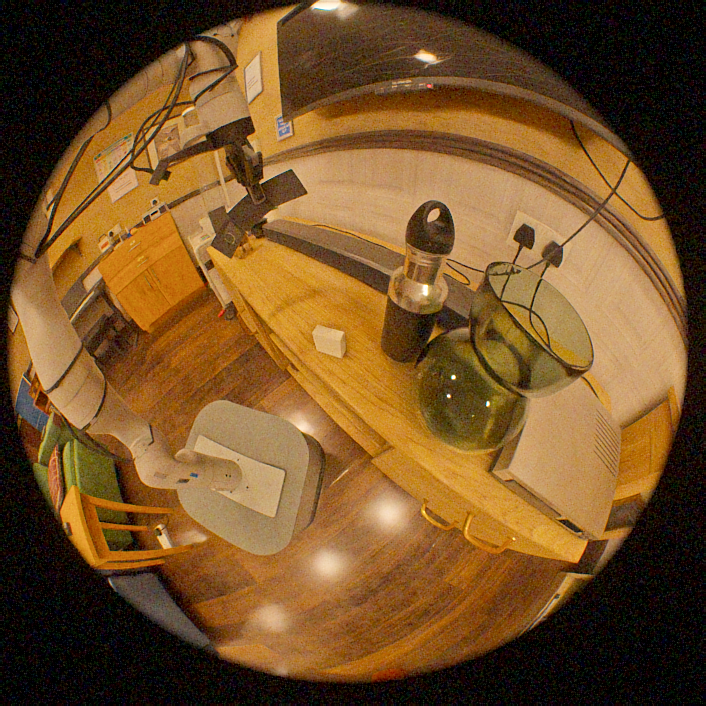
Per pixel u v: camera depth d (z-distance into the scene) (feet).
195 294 4.921
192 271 4.306
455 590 0.770
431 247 0.471
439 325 1.091
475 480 0.555
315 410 2.813
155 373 3.213
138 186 1.975
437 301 0.595
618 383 0.475
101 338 2.448
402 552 1.422
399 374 0.904
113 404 0.379
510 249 1.060
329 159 1.641
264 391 3.018
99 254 1.966
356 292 1.302
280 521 1.147
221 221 3.142
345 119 1.106
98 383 0.304
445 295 0.607
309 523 1.707
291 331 1.103
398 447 0.712
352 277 1.421
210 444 1.533
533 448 0.451
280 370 3.270
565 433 0.435
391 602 0.837
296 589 1.015
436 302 0.596
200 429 1.653
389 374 0.907
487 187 0.883
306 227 1.687
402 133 0.931
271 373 3.235
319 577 1.197
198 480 0.842
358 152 1.374
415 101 0.640
